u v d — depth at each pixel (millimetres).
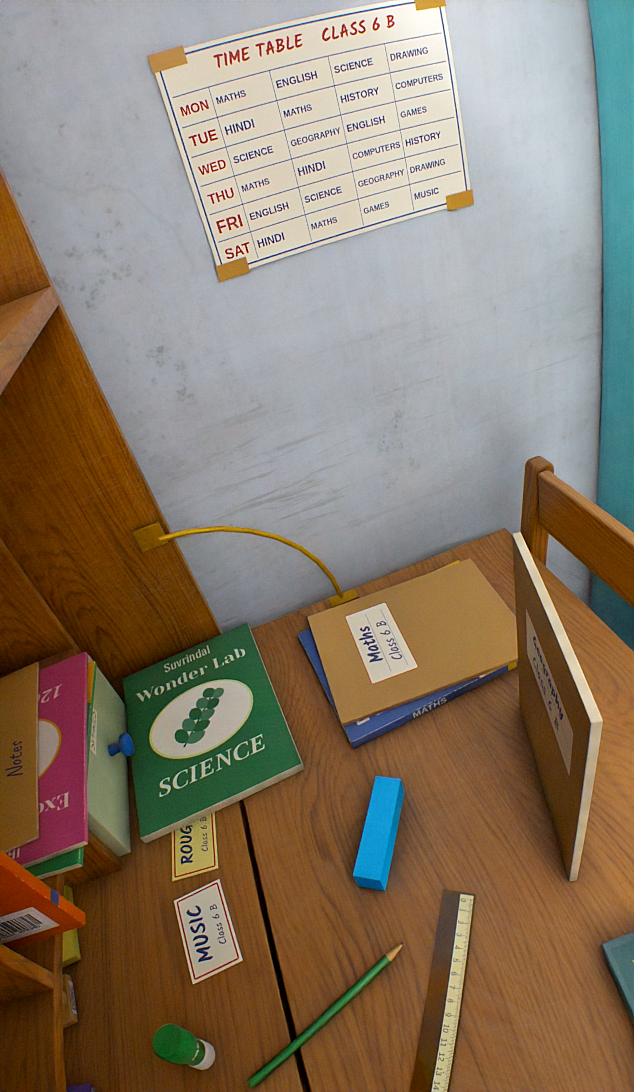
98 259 546
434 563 798
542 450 836
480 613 679
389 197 590
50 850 437
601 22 512
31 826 456
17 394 544
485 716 591
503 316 704
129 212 531
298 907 484
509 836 489
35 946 387
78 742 523
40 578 657
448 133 569
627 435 773
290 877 508
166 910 507
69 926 389
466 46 527
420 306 667
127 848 555
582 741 334
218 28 466
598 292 722
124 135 494
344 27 490
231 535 760
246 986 441
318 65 504
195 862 539
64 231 523
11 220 464
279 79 502
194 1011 432
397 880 483
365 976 422
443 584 733
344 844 521
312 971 440
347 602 751
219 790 584
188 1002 439
